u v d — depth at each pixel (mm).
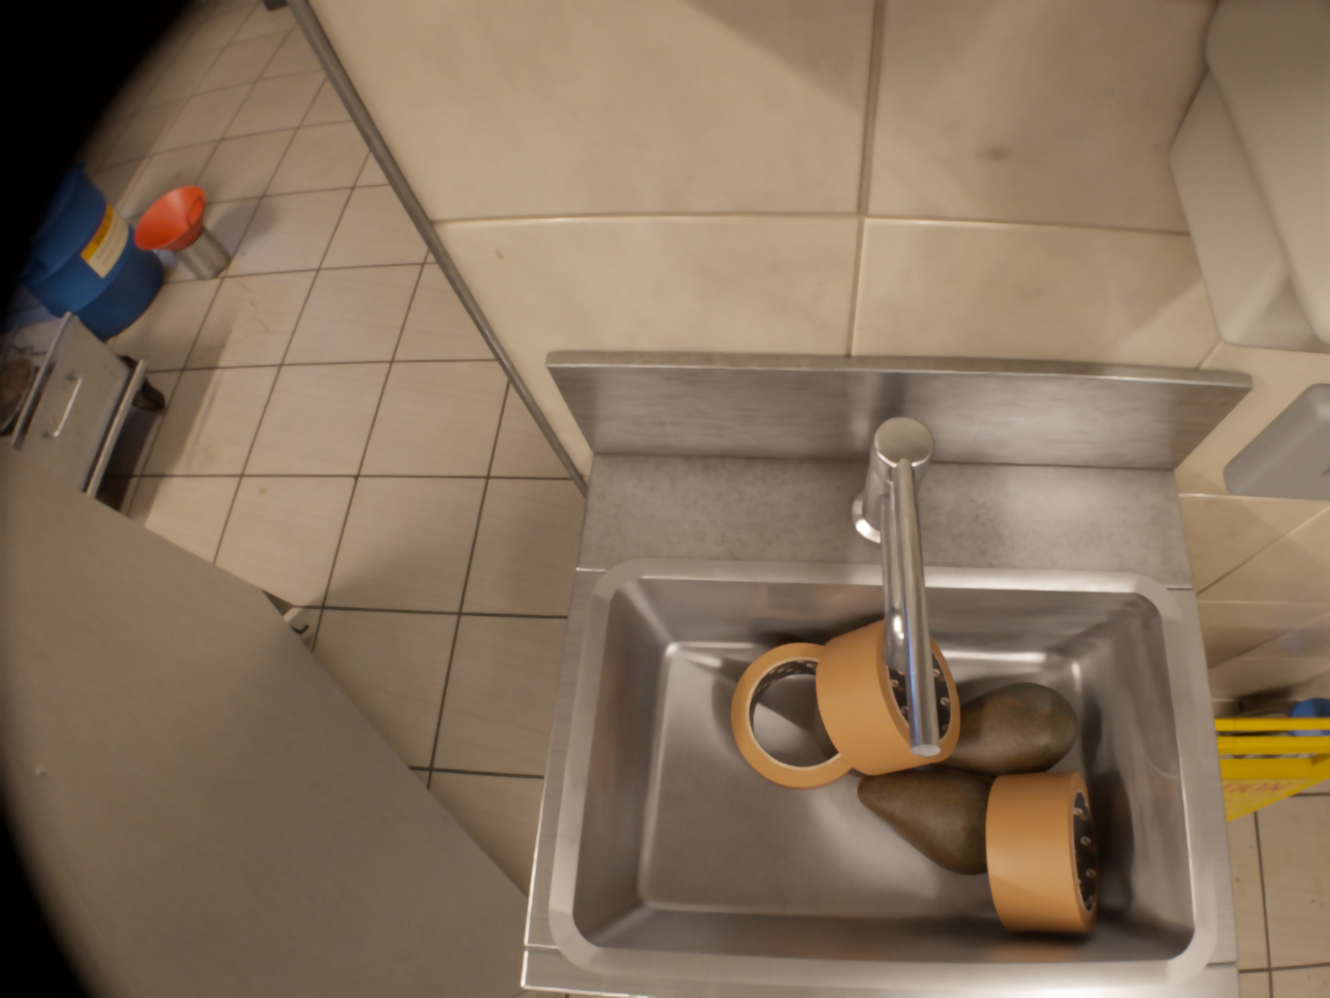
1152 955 379
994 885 421
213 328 1654
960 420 430
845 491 473
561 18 225
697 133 270
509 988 778
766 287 350
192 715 703
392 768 1080
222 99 2021
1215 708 1280
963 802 461
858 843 510
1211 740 410
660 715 545
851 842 510
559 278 348
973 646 552
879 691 436
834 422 437
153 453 1526
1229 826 1205
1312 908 1148
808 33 230
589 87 251
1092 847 472
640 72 245
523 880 1198
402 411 1543
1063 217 300
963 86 245
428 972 674
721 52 238
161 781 565
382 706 1309
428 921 765
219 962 450
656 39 233
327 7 213
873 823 515
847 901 496
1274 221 179
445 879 896
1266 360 380
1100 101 246
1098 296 344
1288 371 387
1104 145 264
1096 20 217
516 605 1377
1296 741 687
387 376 1580
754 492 474
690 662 559
